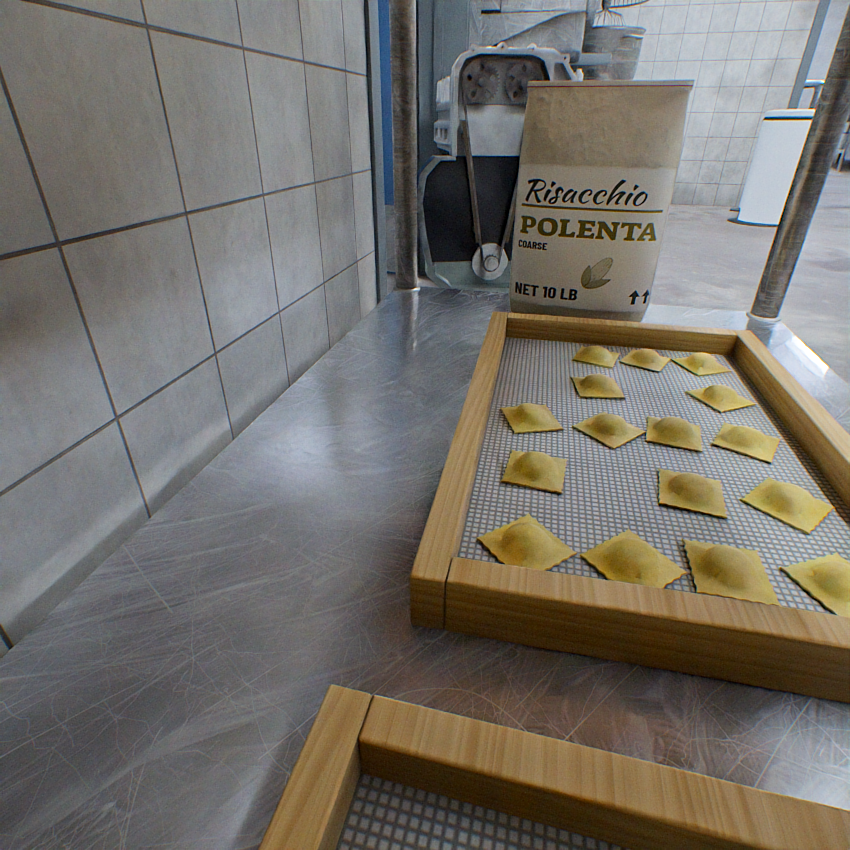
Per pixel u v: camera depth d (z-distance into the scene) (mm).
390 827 221
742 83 3443
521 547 352
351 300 962
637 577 335
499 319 703
